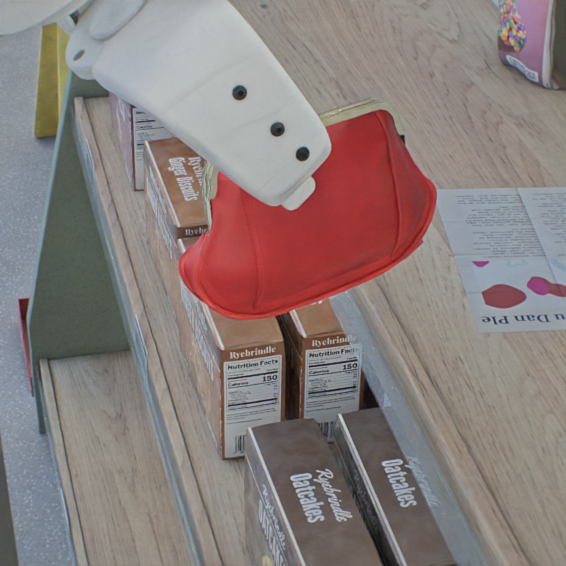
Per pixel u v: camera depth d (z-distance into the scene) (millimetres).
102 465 1935
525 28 1167
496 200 1021
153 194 1520
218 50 528
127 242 1614
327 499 1076
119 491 1892
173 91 528
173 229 1418
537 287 927
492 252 962
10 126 3075
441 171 1056
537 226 992
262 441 1132
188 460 1296
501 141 1098
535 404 825
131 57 549
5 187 2851
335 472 1102
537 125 1123
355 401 1303
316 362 1268
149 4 568
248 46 529
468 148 1087
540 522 740
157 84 529
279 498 1076
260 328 1261
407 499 1077
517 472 774
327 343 1260
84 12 629
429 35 1267
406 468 1107
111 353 2151
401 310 904
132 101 537
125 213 1668
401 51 1236
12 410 2255
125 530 1829
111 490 1893
